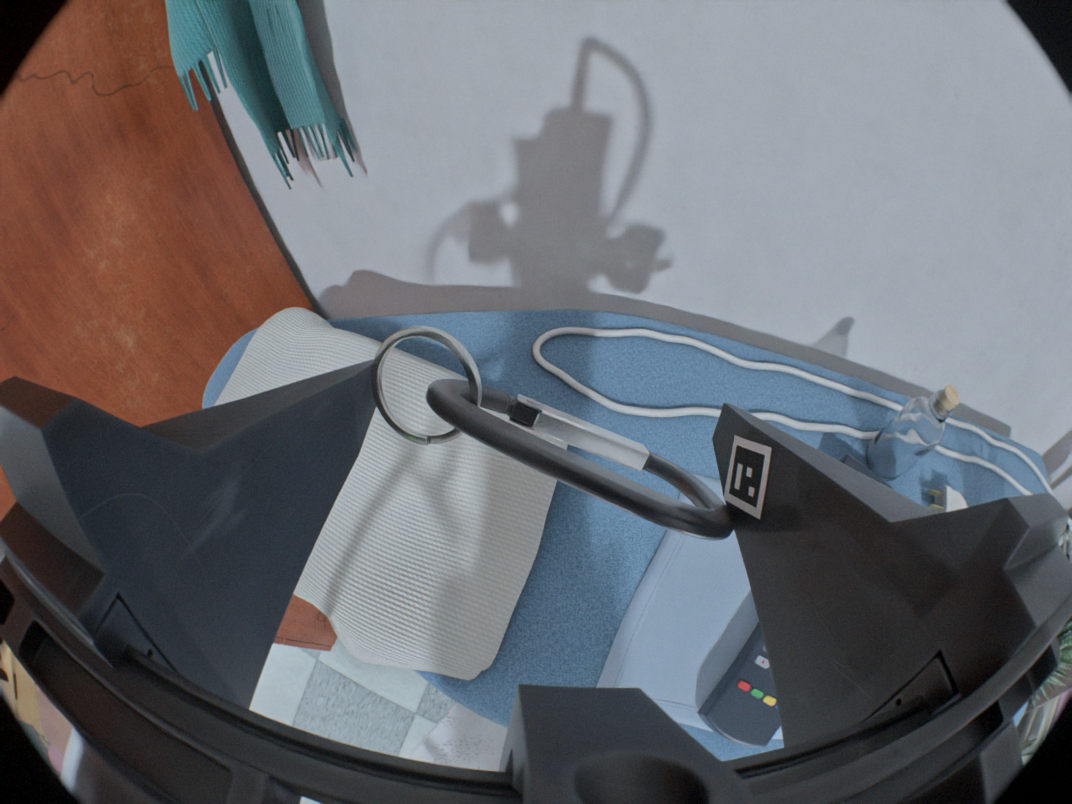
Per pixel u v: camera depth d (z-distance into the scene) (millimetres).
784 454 76
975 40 90
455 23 257
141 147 279
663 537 280
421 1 242
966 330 287
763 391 330
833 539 60
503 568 268
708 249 368
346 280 603
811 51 188
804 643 61
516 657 246
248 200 467
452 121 341
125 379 355
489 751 243
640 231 381
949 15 91
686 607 253
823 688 53
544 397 341
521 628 256
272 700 886
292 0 201
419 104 333
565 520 291
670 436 317
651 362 351
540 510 276
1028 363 255
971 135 156
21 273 177
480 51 276
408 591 257
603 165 337
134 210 306
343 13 256
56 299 236
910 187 226
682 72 245
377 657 231
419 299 584
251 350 346
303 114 351
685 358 351
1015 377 279
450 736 250
